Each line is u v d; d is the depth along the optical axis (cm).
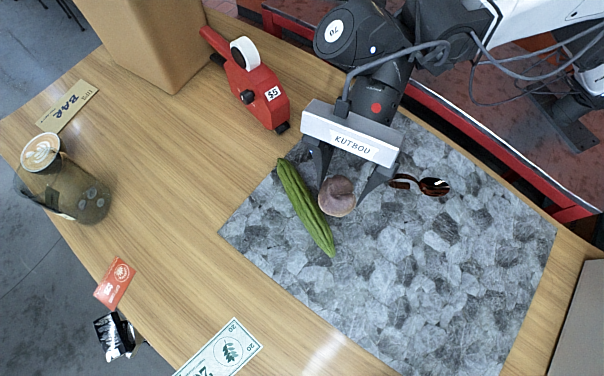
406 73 29.1
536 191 150.6
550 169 51.0
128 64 59.0
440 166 53.2
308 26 64.6
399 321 43.3
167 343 41.7
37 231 141.7
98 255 46.4
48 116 57.3
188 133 55.4
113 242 47.4
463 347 41.5
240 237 47.9
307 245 47.6
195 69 59.7
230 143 54.6
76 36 202.9
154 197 50.6
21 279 131.6
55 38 202.3
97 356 119.6
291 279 45.6
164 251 47.1
